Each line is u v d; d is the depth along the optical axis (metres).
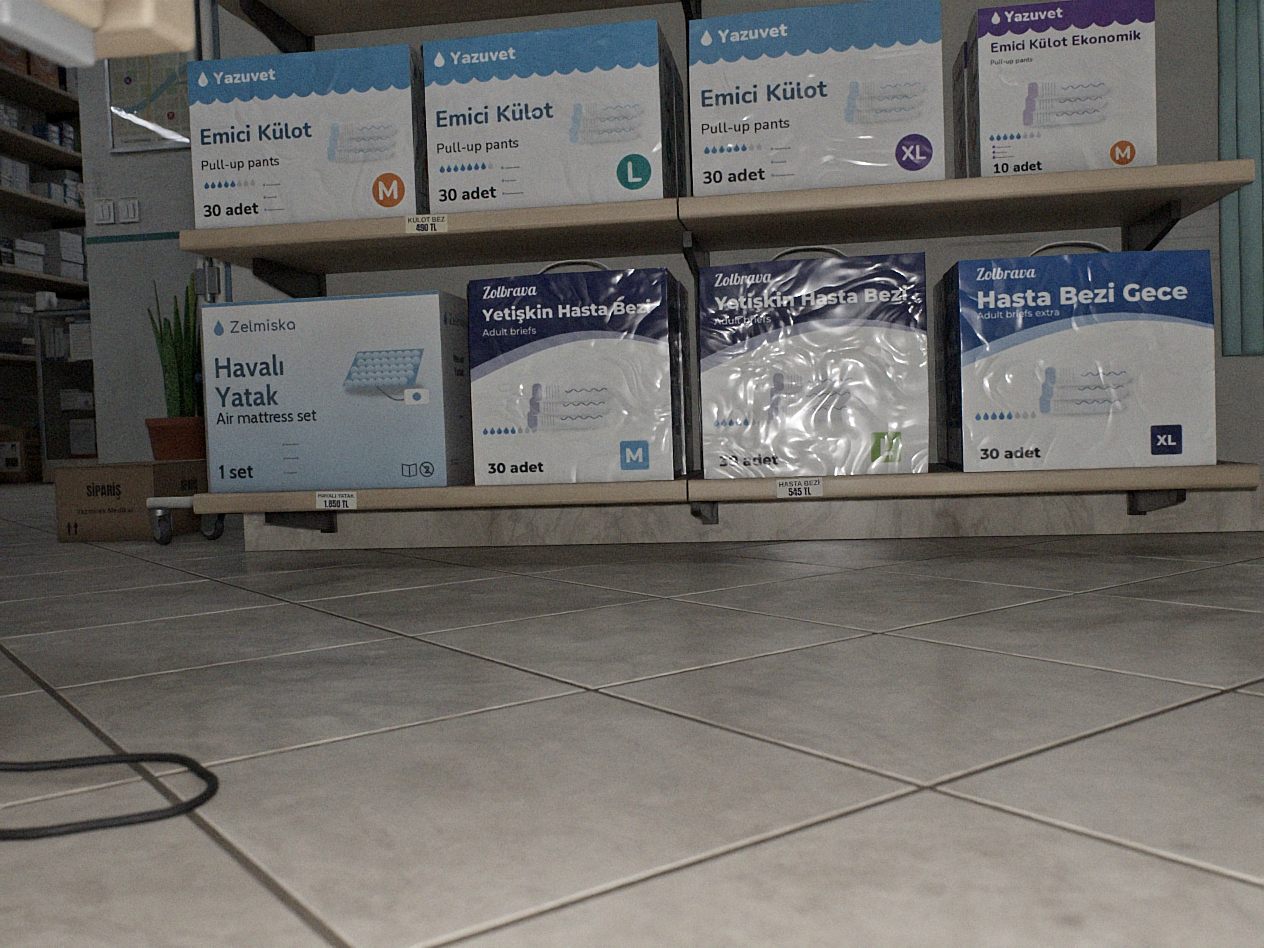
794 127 1.544
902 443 1.539
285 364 1.667
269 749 0.744
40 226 6.918
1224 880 0.487
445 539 1.982
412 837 0.573
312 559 1.870
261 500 1.666
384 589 1.480
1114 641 0.988
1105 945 0.432
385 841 0.569
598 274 1.590
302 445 1.668
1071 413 1.495
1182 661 0.903
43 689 0.956
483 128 1.607
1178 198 1.551
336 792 0.649
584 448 1.603
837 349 1.546
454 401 1.675
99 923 0.485
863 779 0.638
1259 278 1.587
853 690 0.845
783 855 0.531
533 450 1.613
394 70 1.626
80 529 2.359
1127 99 1.513
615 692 0.866
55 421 6.138
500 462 1.620
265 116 1.655
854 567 1.530
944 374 1.694
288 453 1.672
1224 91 1.653
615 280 1.587
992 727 0.733
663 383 1.584
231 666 1.018
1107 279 1.481
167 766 0.714
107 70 4.751
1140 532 1.807
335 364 1.654
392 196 1.634
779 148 1.548
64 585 1.647
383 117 1.631
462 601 1.353
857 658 0.956
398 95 1.627
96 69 4.775
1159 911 0.459
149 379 4.797
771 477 1.559
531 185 1.599
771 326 1.558
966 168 1.680
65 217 6.883
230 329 1.680
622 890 0.498
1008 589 1.294
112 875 0.538
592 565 1.654
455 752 0.720
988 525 1.842
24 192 6.270
